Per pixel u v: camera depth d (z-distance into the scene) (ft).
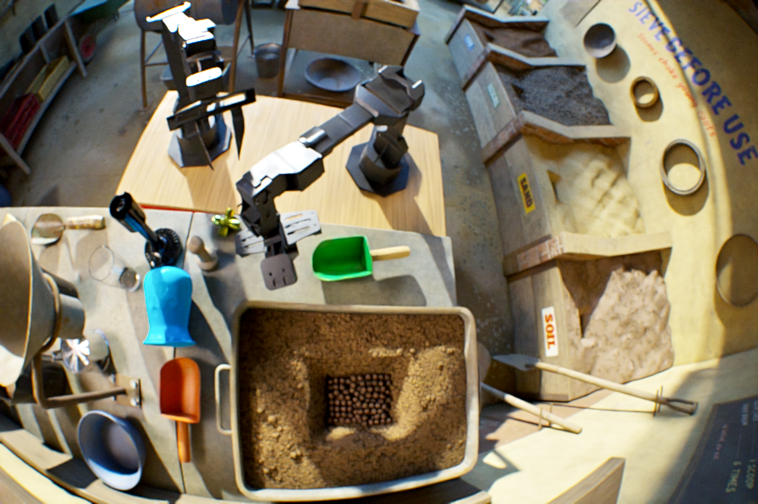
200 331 1.742
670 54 2.850
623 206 4.997
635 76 4.248
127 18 5.078
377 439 1.580
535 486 1.603
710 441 0.683
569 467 1.728
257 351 1.504
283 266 1.305
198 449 1.469
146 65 3.836
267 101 2.803
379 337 1.745
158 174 2.202
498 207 6.438
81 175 3.716
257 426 1.365
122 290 1.604
